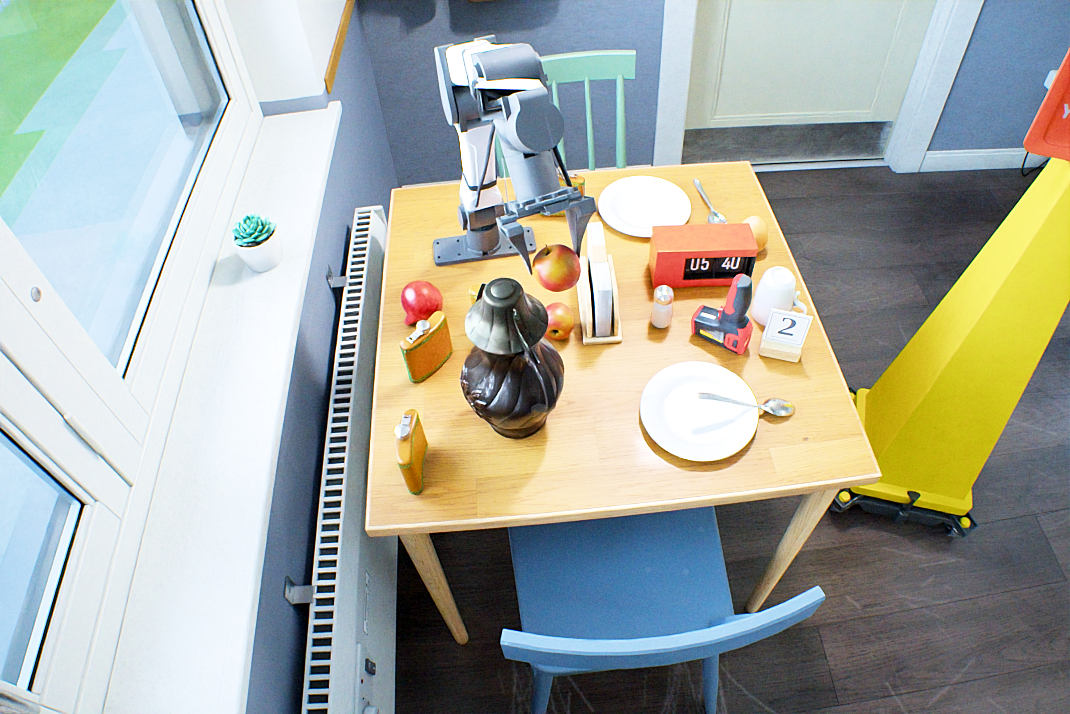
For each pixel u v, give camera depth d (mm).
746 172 1537
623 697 1537
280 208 1374
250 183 1434
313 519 1264
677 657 838
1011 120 2523
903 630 1586
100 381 882
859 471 1061
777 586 1683
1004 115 2504
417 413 1058
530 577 1274
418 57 2203
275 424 1049
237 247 1210
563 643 819
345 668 1052
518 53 825
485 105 833
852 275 2338
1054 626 1554
